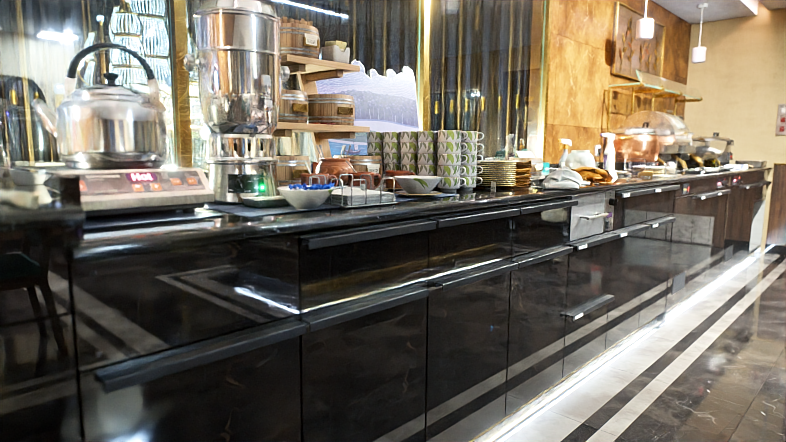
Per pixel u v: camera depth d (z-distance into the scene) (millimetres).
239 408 1095
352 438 1346
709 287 3987
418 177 1730
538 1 3490
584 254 2265
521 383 1969
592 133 4113
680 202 3204
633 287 2749
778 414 2069
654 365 2532
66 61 4074
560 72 3643
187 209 1205
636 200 2656
